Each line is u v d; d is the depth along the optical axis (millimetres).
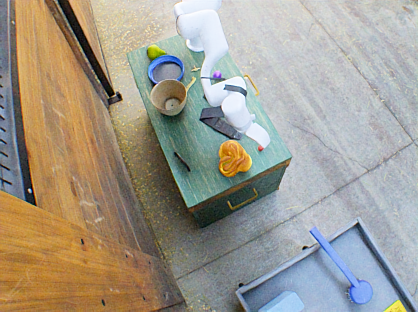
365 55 2515
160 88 1353
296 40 2480
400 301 880
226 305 1463
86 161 997
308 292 866
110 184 1210
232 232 1669
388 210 1866
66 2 1253
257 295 842
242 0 2639
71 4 1299
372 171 1990
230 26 2456
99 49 1971
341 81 2333
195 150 1308
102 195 1019
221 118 1405
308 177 1906
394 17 2847
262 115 1446
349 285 892
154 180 1744
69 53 1332
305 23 2600
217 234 1650
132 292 773
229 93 1034
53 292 409
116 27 2291
